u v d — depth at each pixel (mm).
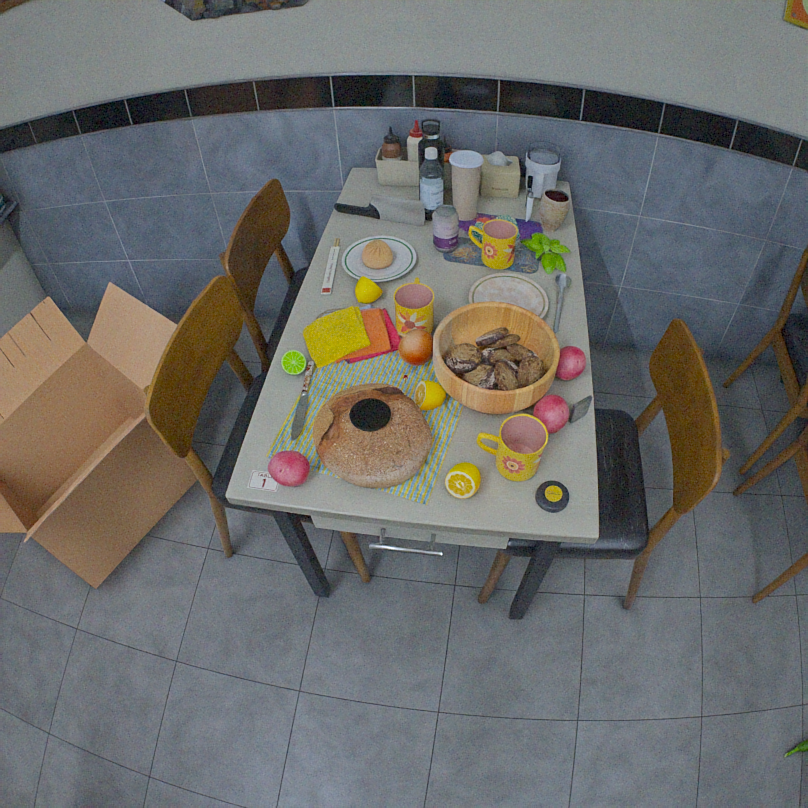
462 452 1114
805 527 1711
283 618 1644
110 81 1558
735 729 1323
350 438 1044
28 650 1529
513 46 1383
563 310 1343
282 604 1672
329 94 1580
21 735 1334
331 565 1750
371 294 1339
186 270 2255
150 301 2432
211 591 1696
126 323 1697
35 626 1586
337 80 1538
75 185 1925
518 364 1185
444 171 1627
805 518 1733
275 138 1726
